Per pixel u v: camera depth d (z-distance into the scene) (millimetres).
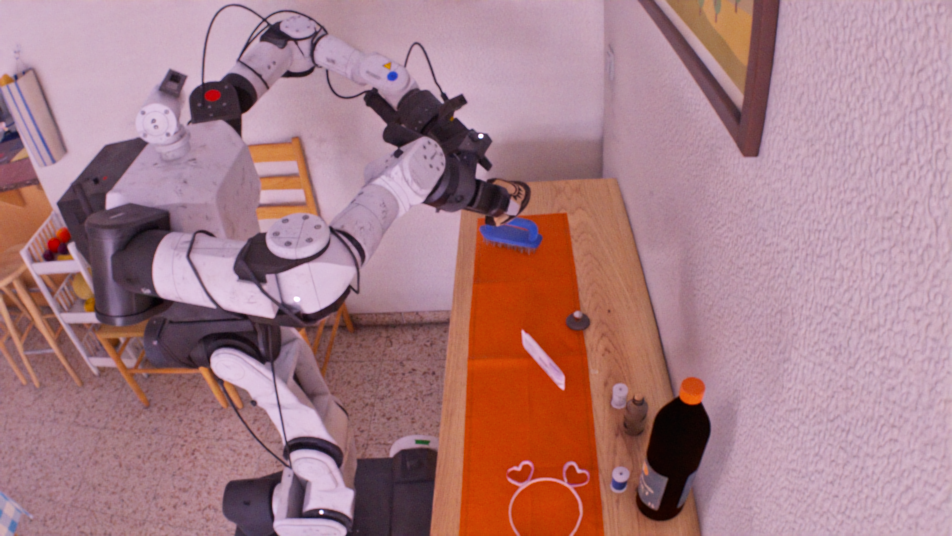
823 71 448
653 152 1202
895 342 366
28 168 2222
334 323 2342
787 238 570
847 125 421
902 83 328
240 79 1104
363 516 1694
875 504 376
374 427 2154
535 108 1899
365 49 1790
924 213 322
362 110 1929
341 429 1372
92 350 2449
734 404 754
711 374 864
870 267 404
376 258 2335
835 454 457
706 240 870
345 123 1962
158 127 811
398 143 922
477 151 1012
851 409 433
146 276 710
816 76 464
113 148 961
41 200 2438
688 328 998
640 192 1377
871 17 351
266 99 1909
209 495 1961
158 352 1127
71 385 2429
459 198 975
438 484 1015
